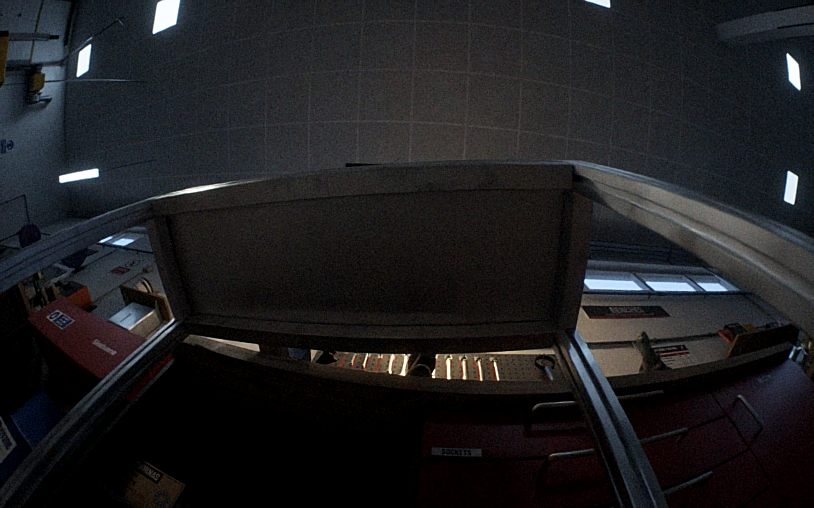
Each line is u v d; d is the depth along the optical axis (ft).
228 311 1.921
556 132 10.365
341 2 9.525
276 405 2.001
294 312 1.846
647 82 9.035
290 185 1.459
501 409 1.781
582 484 1.149
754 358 1.512
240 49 10.382
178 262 1.852
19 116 7.700
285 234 1.682
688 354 4.804
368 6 9.523
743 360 1.547
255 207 1.650
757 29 4.499
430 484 1.268
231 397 2.061
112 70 10.840
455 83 10.253
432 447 1.501
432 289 1.693
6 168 7.547
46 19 6.718
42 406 1.254
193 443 2.006
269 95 10.984
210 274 1.842
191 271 1.858
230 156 11.965
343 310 1.798
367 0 9.437
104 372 1.719
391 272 1.686
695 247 0.524
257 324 1.840
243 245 1.738
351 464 2.161
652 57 8.607
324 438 2.067
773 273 0.285
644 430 1.388
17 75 6.314
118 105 11.537
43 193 11.363
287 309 1.846
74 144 12.629
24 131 8.519
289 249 1.709
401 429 1.925
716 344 4.952
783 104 7.012
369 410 1.889
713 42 7.449
